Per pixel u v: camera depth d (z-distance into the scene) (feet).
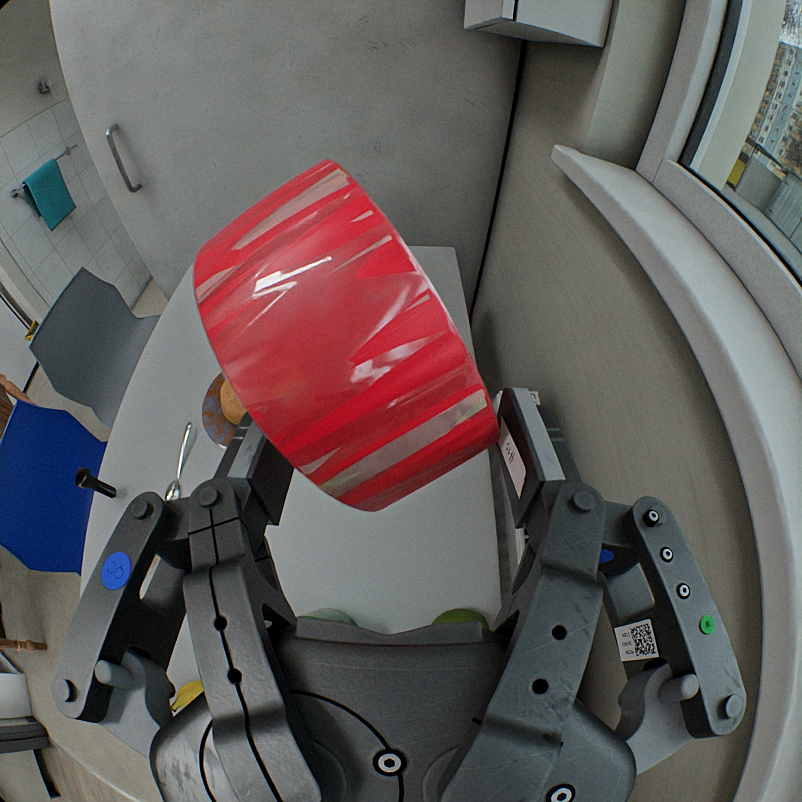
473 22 0.888
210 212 2.285
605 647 0.934
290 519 1.285
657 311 0.838
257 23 0.966
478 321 3.359
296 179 0.244
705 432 0.652
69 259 3.358
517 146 1.790
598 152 1.058
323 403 0.224
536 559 0.181
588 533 0.183
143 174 1.765
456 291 1.988
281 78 1.395
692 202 0.797
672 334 0.779
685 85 0.542
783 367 0.490
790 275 0.475
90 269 3.961
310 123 1.751
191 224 2.348
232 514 0.194
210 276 0.221
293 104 1.595
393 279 0.206
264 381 0.215
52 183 2.240
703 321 0.555
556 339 1.616
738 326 0.543
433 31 1.168
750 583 0.404
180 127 1.522
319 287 0.206
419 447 0.265
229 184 2.089
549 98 1.195
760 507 0.374
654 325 0.861
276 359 0.212
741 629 0.378
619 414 1.084
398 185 2.276
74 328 2.139
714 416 0.620
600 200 0.901
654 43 0.488
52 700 1.401
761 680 0.206
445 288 1.999
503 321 2.520
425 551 1.239
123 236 4.680
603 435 1.192
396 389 0.229
